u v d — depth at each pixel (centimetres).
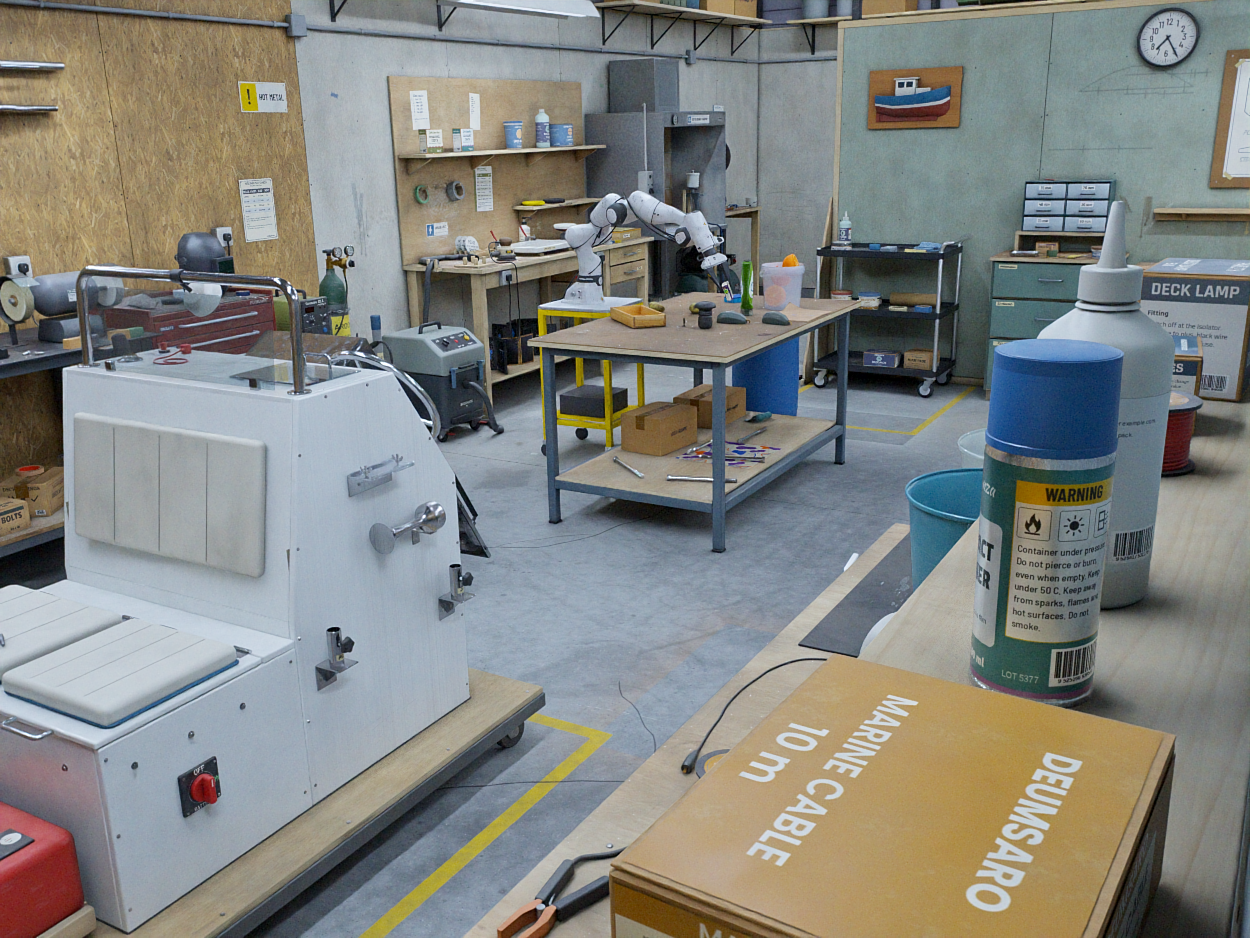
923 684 44.9
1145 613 65.6
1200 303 111.0
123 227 515.0
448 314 717.1
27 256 474.0
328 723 263.2
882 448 597.8
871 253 693.6
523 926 110.9
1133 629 63.6
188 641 240.6
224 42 549.2
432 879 263.7
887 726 41.9
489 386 671.7
